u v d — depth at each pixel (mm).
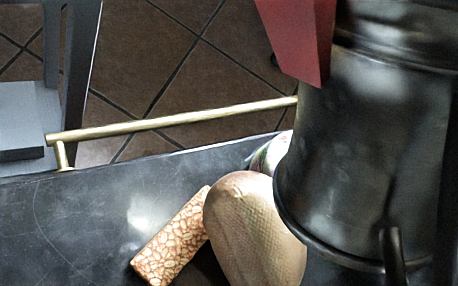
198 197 484
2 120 1126
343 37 116
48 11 966
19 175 1197
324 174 166
